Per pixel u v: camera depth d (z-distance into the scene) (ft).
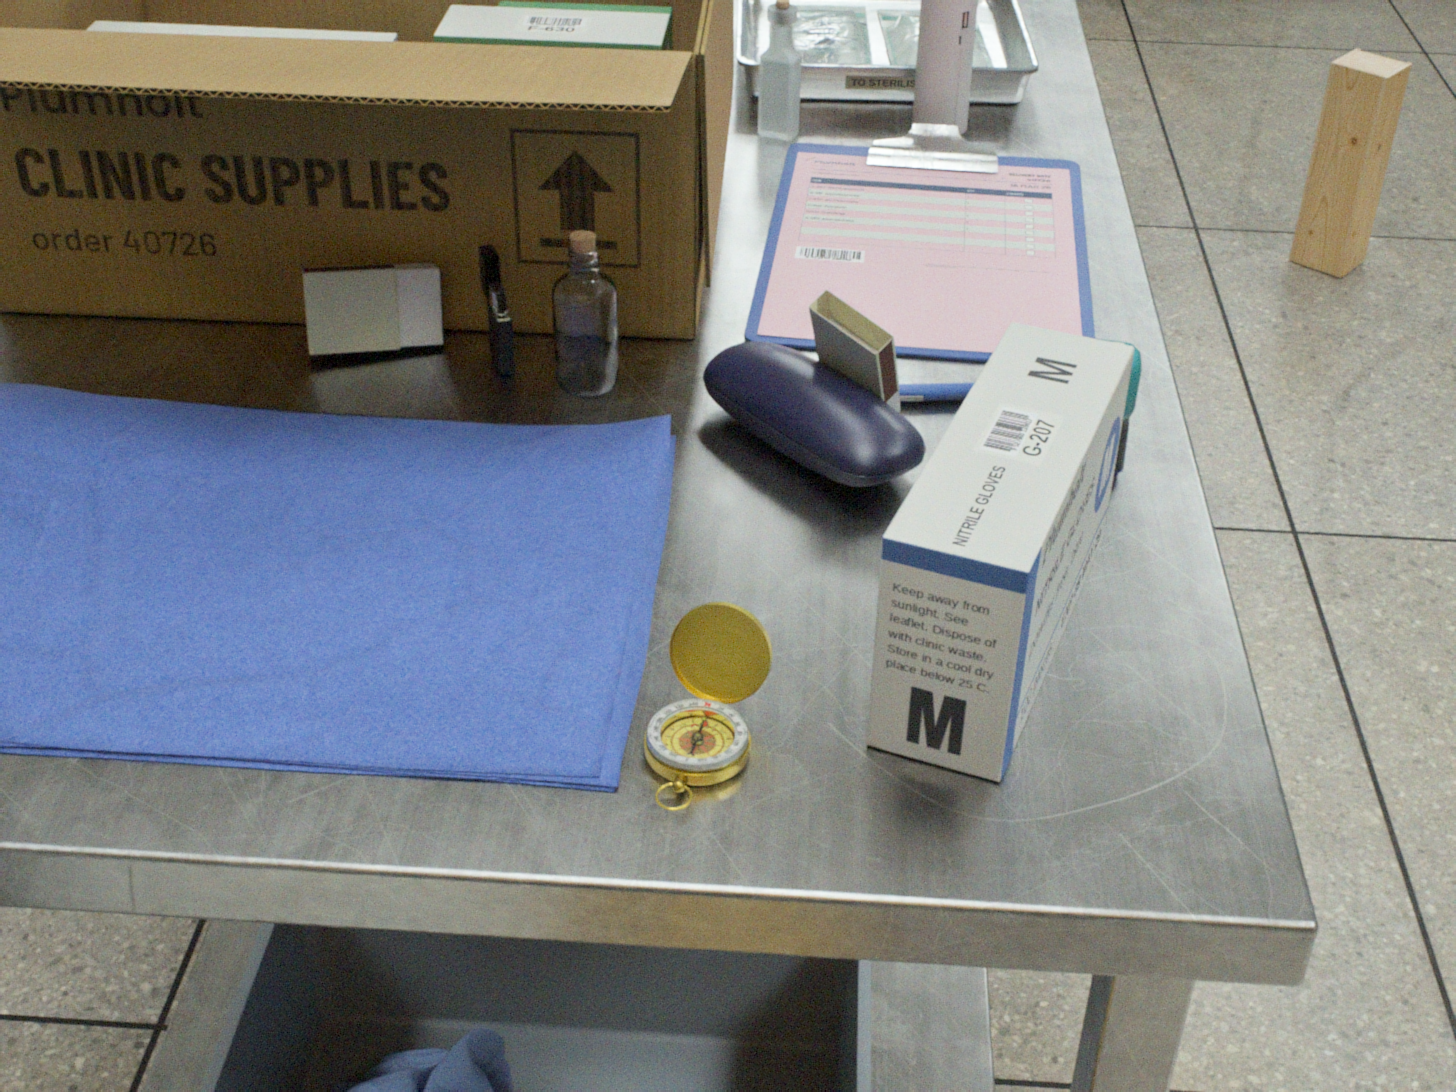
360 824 2.670
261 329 3.879
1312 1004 6.222
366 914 2.649
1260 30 14.132
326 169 3.686
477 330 3.887
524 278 3.809
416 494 3.356
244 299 3.867
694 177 3.659
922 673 2.705
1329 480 8.910
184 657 2.959
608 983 4.960
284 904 2.648
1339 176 10.410
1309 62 13.584
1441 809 7.022
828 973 4.887
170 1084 4.908
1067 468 2.752
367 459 3.450
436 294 3.773
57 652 2.962
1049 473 2.740
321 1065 4.953
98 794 2.711
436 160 3.664
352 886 2.617
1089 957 2.603
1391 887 6.679
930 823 2.694
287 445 3.485
